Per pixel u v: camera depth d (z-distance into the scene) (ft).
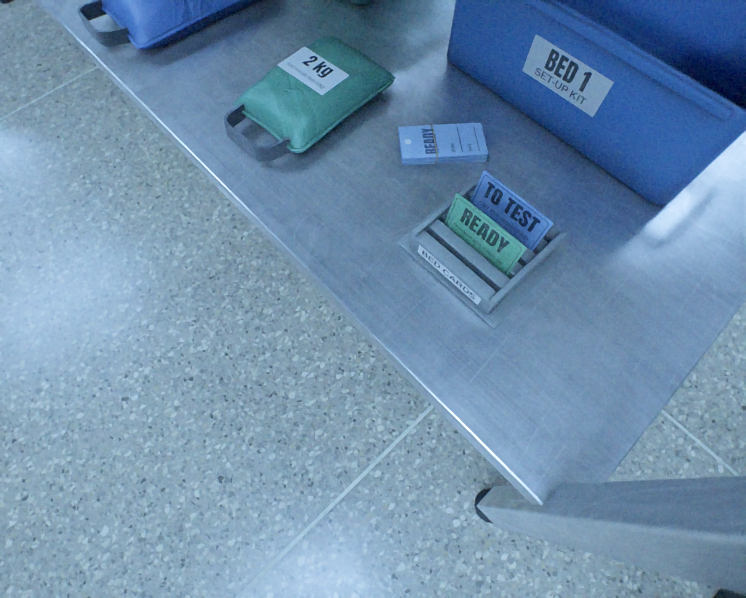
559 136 1.892
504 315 1.547
